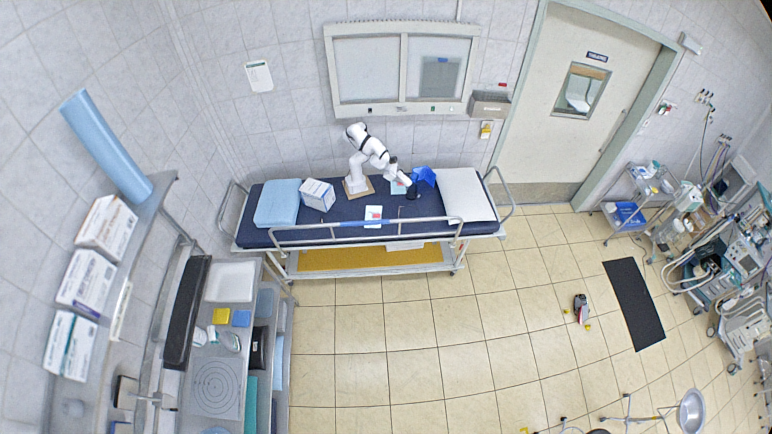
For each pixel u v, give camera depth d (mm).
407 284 2355
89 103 525
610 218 2439
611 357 1805
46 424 311
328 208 1827
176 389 1040
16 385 265
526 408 1674
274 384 1656
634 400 1526
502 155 2273
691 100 1398
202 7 1012
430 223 1753
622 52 1357
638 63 1396
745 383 1128
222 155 1771
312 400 1789
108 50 671
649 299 2069
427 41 1267
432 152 2021
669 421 1298
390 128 1823
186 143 1341
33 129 411
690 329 1775
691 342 1688
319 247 1735
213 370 1152
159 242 1108
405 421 1694
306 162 2024
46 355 377
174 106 1198
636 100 1662
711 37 867
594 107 1801
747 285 1233
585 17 1212
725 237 1444
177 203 1269
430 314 2187
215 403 1053
